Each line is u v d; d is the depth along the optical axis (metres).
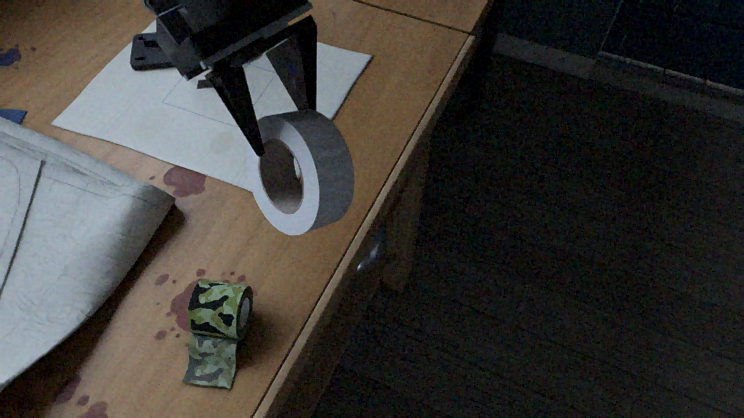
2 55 0.832
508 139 1.823
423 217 1.638
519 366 1.379
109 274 0.594
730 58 1.862
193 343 0.550
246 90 0.413
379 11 0.907
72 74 0.810
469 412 1.313
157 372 0.555
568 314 1.462
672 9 1.839
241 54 0.392
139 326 0.584
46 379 0.550
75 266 0.588
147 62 0.808
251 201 0.680
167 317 0.590
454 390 1.343
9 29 0.869
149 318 0.589
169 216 0.666
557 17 1.864
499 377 1.362
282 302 0.602
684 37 1.874
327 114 0.766
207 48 0.384
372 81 0.809
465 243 1.587
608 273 1.536
